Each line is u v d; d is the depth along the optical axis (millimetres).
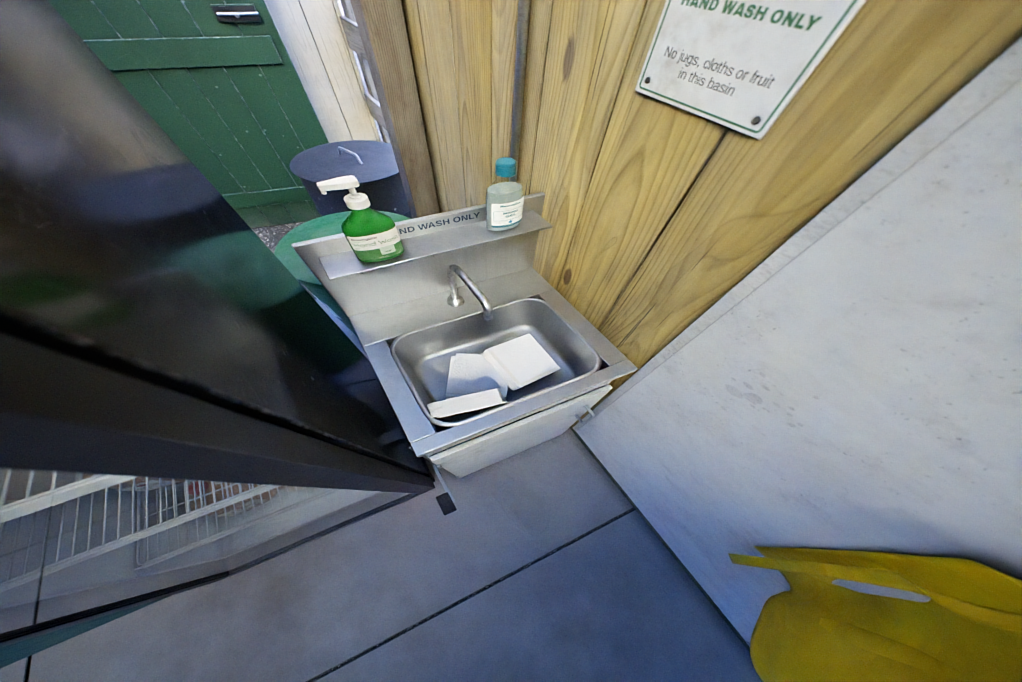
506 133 763
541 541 1194
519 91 632
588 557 1168
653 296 620
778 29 306
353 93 1916
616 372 687
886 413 386
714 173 420
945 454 358
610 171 560
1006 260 263
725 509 755
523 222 664
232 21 1377
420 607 1072
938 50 245
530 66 597
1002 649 391
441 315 770
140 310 247
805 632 560
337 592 1090
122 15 1305
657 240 561
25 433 153
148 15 1323
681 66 388
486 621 1056
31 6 343
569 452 1394
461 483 1307
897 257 314
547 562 1156
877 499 445
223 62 1489
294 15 1565
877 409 392
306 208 2243
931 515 399
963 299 292
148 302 261
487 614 1066
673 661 1011
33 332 173
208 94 1585
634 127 483
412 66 978
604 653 1018
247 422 299
